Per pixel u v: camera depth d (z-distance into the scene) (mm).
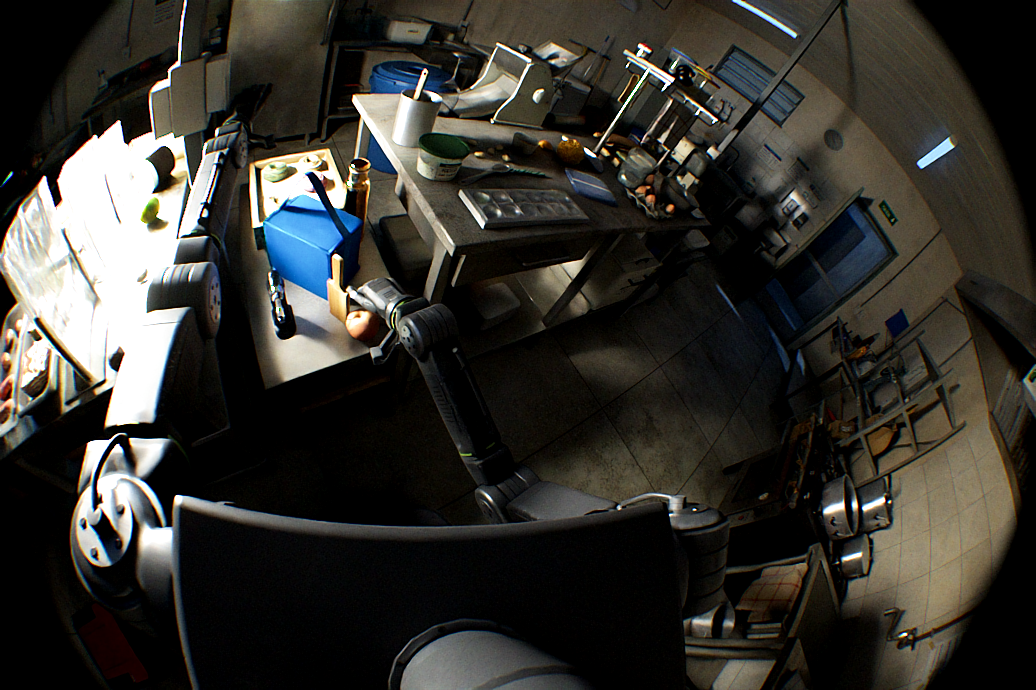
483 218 660
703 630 956
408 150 735
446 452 1305
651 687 111
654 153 1830
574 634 121
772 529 1025
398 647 95
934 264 1406
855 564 699
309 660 76
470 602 116
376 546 115
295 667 71
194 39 183
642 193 1091
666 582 151
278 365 644
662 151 1651
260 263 738
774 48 1979
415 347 461
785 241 3037
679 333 2409
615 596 138
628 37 2822
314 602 92
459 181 726
